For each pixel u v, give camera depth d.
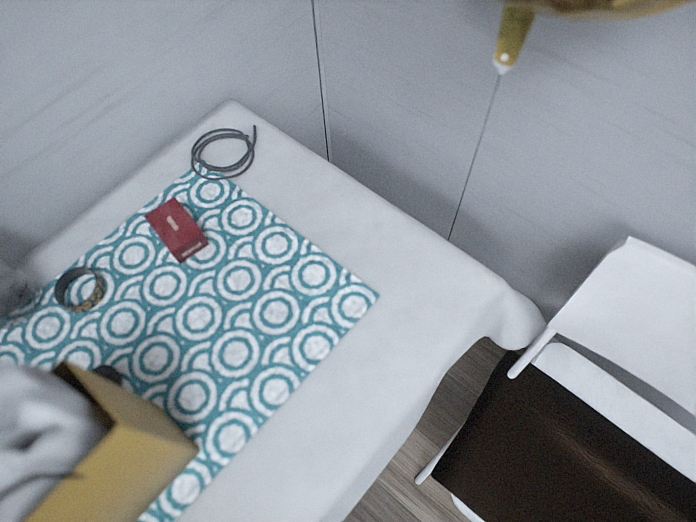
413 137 1.057
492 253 1.171
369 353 0.634
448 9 0.754
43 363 0.637
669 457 0.827
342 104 1.154
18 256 0.743
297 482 0.561
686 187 0.688
